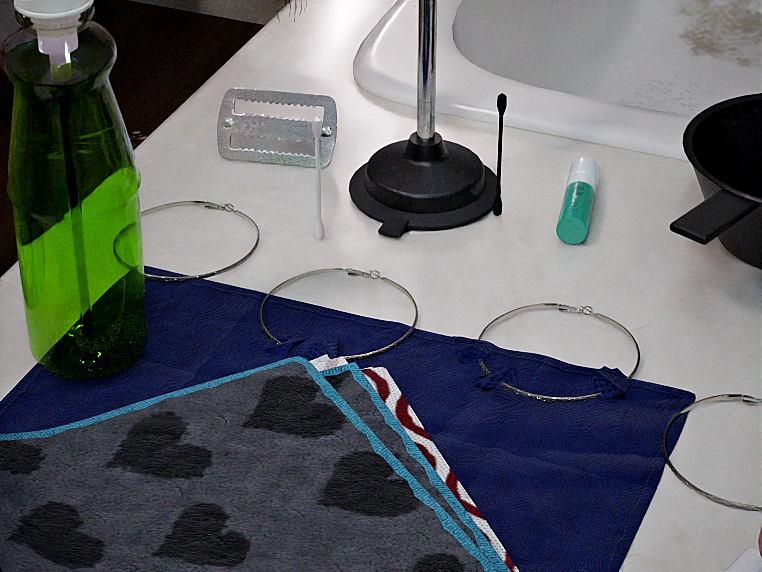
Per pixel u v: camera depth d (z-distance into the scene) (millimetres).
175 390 893
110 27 2995
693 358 918
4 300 960
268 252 998
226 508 800
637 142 1087
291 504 803
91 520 793
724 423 875
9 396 890
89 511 798
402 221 1013
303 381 876
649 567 792
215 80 1163
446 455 853
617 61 1493
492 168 1073
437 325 942
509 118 1111
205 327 938
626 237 1011
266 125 1076
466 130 1110
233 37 2965
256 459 828
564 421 874
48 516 790
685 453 857
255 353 919
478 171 1034
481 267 986
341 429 846
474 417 877
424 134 1025
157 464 825
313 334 932
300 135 1073
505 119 1112
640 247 1003
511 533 809
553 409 882
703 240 911
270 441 839
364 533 787
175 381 899
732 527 814
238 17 3023
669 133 1089
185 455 830
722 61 1499
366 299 961
